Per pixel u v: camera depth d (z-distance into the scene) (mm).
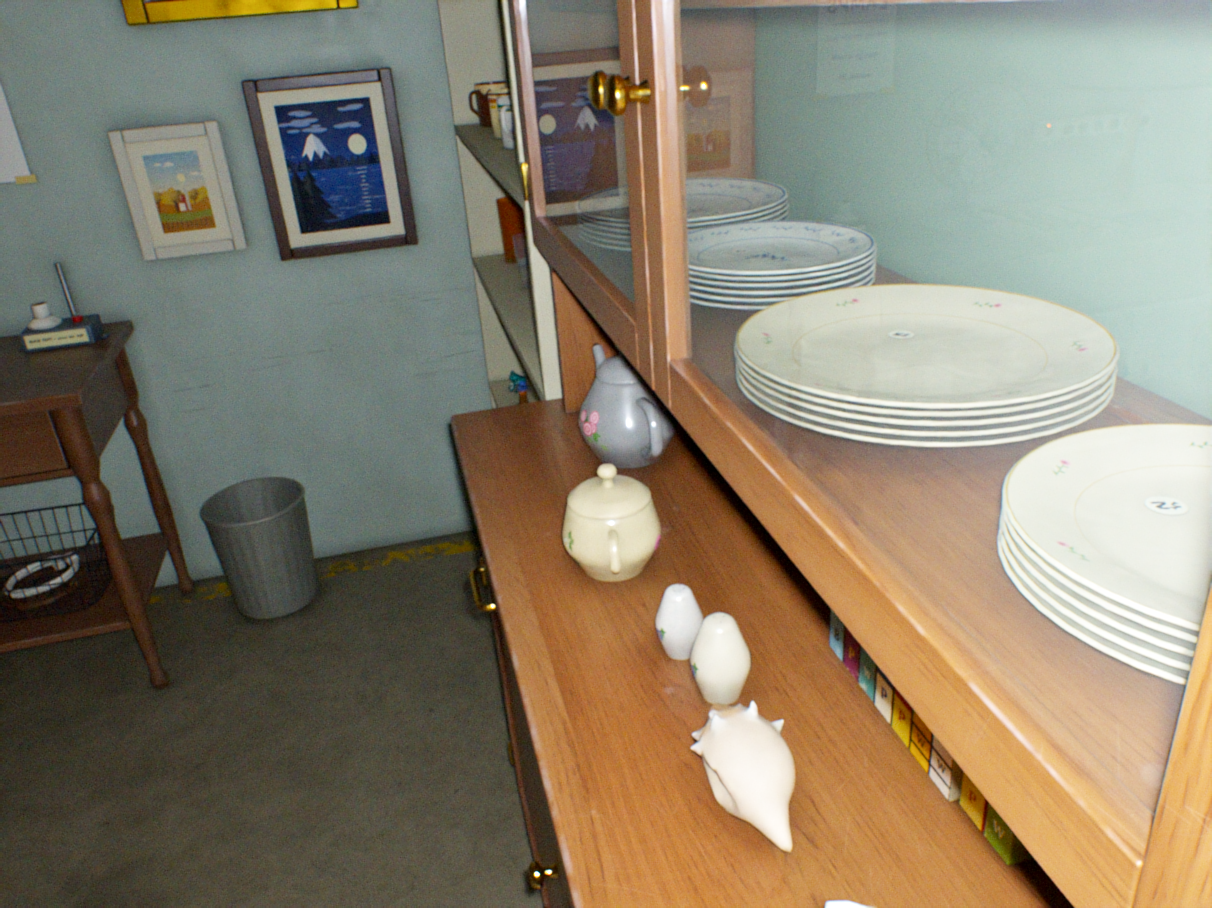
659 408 1209
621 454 1215
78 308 2320
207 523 2361
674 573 1008
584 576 1015
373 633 2390
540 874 1026
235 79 2200
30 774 2019
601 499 971
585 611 957
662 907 641
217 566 2680
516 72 1213
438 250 2468
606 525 960
